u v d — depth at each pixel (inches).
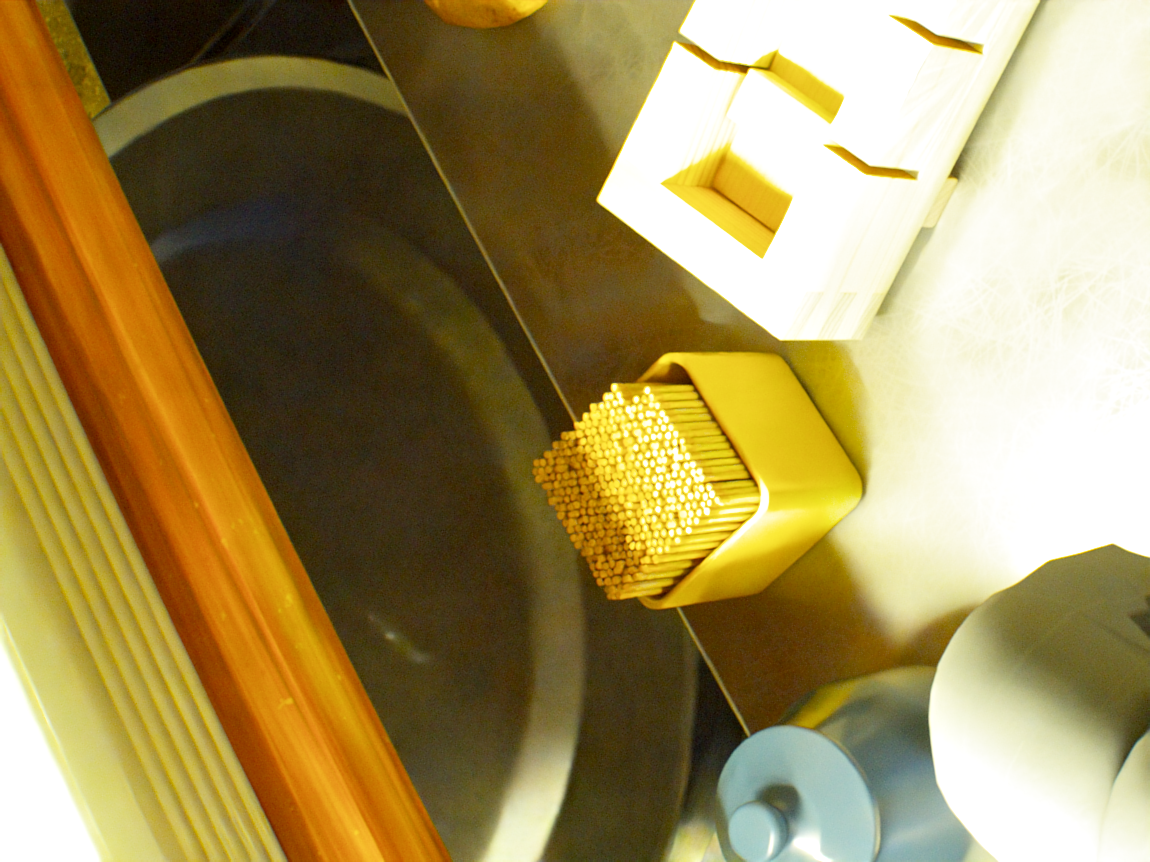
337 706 22.39
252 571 22.68
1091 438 26.08
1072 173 26.25
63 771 21.50
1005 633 5.36
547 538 39.42
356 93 41.99
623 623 39.00
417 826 22.19
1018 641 5.32
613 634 39.10
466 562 39.74
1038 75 26.48
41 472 22.76
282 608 22.64
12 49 24.60
